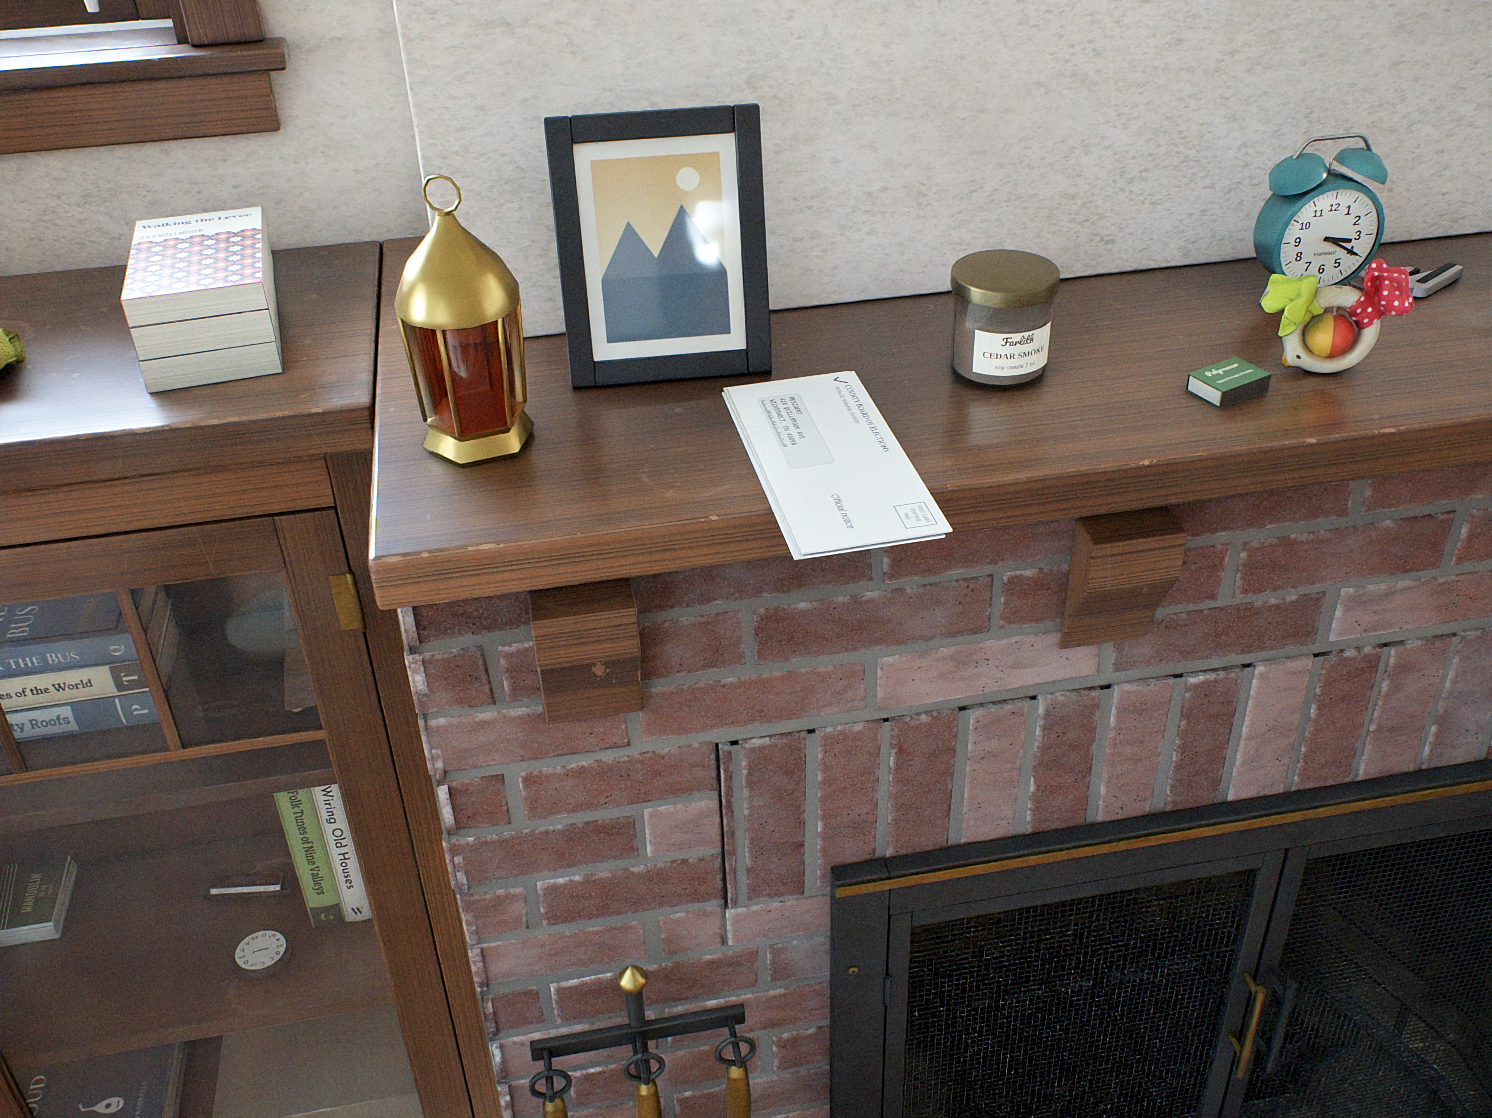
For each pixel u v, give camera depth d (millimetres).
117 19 1388
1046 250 1296
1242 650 1299
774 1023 1466
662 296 1151
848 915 1355
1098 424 1098
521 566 1001
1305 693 1343
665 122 1095
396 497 1040
